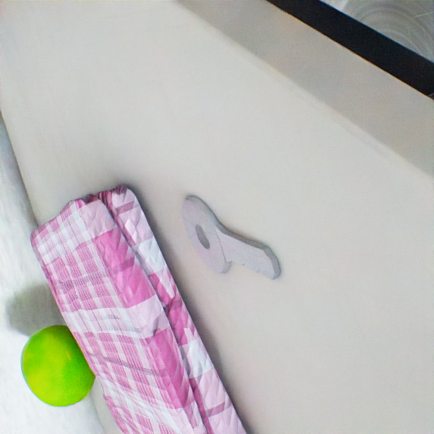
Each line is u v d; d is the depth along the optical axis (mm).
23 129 402
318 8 185
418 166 123
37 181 431
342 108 138
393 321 148
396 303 144
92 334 355
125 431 393
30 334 570
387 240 138
